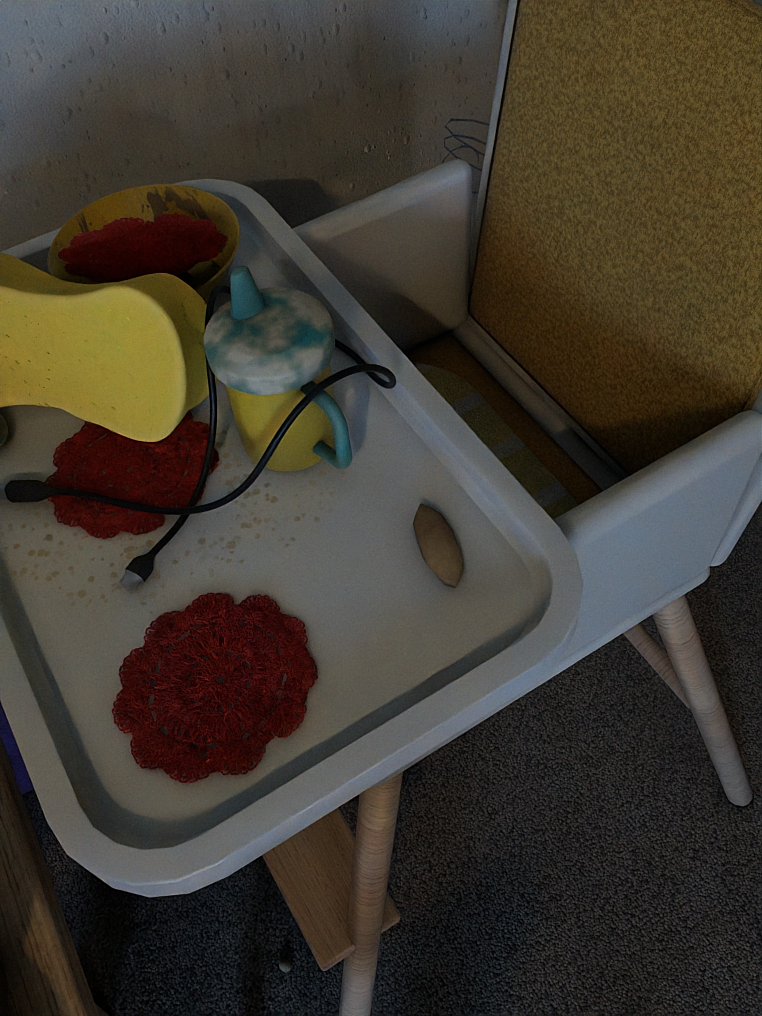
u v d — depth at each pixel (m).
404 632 0.492
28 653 0.497
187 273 0.661
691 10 0.527
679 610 0.770
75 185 0.884
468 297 0.865
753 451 0.585
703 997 1.038
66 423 0.594
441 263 0.809
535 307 0.762
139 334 0.518
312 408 0.521
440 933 1.093
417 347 0.882
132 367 0.525
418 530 0.518
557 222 0.699
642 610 0.709
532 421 0.804
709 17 0.518
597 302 0.697
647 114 0.579
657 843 1.137
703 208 0.568
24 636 0.504
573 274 0.707
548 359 0.776
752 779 1.176
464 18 0.978
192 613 0.504
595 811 1.164
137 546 0.535
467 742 1.226
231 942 1.101
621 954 1.069
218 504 0.526
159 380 0.524
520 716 1.243
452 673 0.477
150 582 0.520
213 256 0.643
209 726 0.466
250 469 0.563
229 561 0.525
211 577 0.520
